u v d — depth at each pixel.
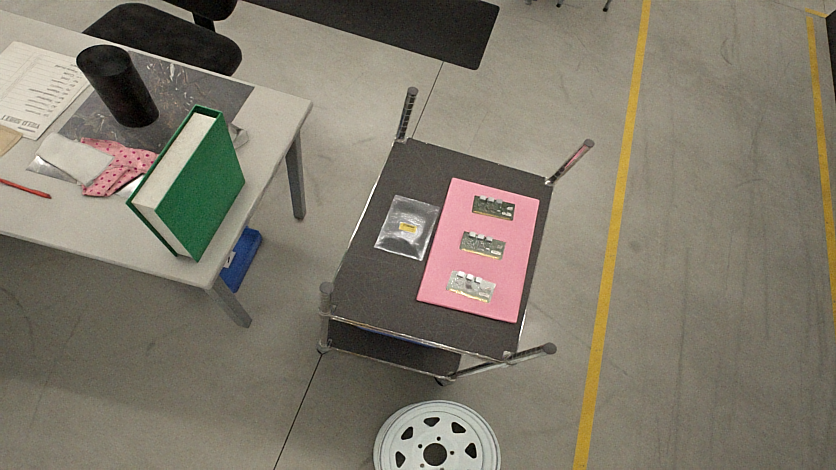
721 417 1.899
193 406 1.610
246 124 1.226
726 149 2.526
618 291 2.061
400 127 1.250
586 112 2.472
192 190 0.892
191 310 1.739
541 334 1.921
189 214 0.919
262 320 1.766
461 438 1.616
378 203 1.213
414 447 1.590
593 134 2.416
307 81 2.261
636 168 2.369
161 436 1.559
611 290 2.058
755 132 2.616
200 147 0.858
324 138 2.143
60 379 1.580
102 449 1.518
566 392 1.839
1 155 1.085
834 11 3.129
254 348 1.720
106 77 0.990
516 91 2.453
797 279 2.245
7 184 1.057
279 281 1.837
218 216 1.070
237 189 1.122
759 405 1.947
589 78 2.581
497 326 1.128
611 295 2.048
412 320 1.100
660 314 2.048
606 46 2.711
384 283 1.127
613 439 1.793
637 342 1.975
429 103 2.326
